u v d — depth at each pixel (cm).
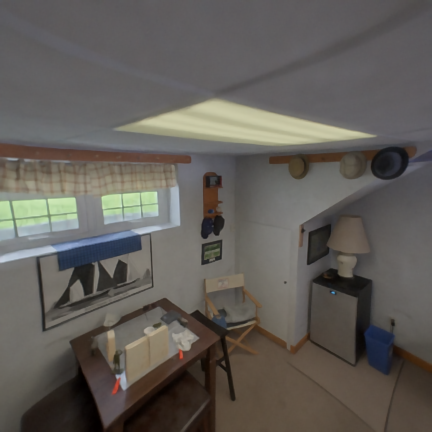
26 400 200.1
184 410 156.4
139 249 236.9
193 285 295.7
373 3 26.7
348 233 278.7
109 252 217.5
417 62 42.2
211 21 26.3
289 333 294.1
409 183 272.7
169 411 156.3
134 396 146.7
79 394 171.9
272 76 40.4
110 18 26.7
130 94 50.7
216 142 142.4
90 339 192.4
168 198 279.2
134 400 144.6
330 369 274.2
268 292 308.4
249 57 34.1
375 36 31.6
